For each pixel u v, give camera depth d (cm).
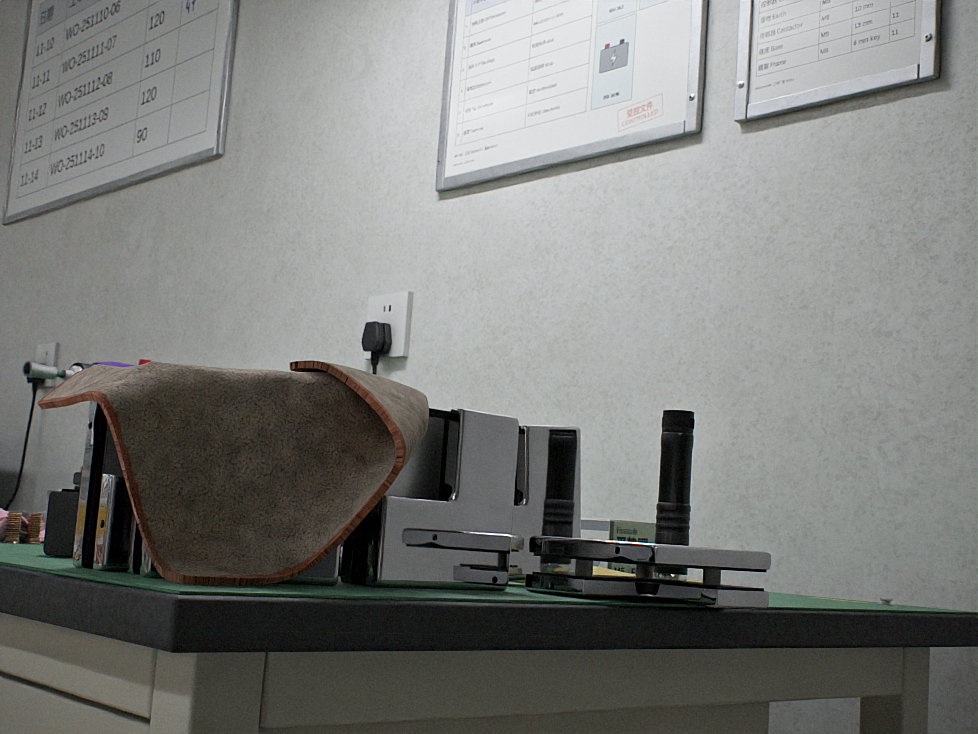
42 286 264.7
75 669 70.0
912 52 120.7
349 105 190.4
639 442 139.9
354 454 71.5
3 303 279.0
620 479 141.2
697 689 85.0
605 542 77.3
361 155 186.3
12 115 290.2
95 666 68.3
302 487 69.4
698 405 134.6
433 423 79.9
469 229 166.0
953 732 109.5
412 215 175.4
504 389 157.0
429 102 176.0
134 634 59.5
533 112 159.0
